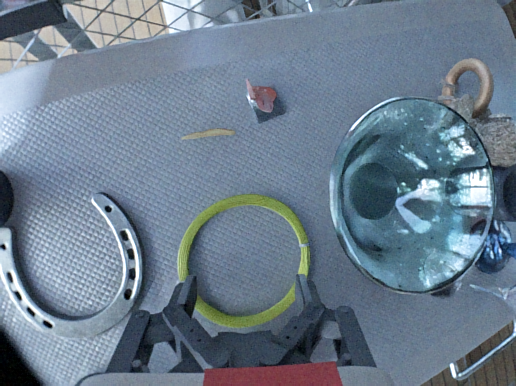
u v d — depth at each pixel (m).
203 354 0.142
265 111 0.279
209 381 0.071
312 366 0.078
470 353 1.074
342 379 0.076
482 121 0.313
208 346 0.149
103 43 1.036
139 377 0.070
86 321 0.223
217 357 0.141
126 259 0.238
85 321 0.222
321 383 0.073
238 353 0.155
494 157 0.273
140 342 0.154
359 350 0.161
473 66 0.306
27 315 0.208
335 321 0.191
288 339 0.161
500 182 0.278
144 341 0.172
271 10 0.973
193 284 0.216
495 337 1.118
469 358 1.071
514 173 0.299
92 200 0.235
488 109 0.309
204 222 0.263
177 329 0.162
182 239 0.256
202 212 0.264
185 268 0.251
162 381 0.070
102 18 1.042
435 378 1.015
